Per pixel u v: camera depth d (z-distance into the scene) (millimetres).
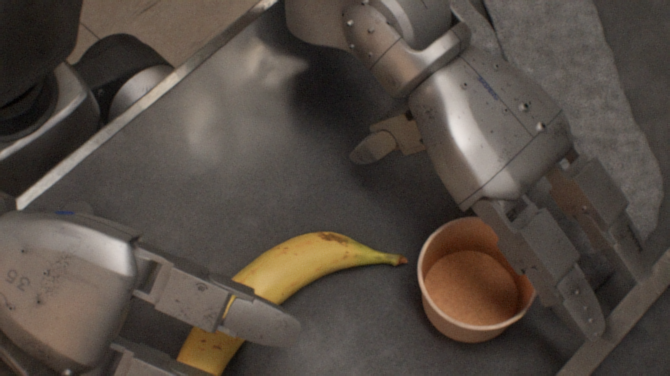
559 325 701
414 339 694
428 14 613
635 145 753
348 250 701
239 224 728
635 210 730
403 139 665
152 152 752
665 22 811
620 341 697
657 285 698
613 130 758
